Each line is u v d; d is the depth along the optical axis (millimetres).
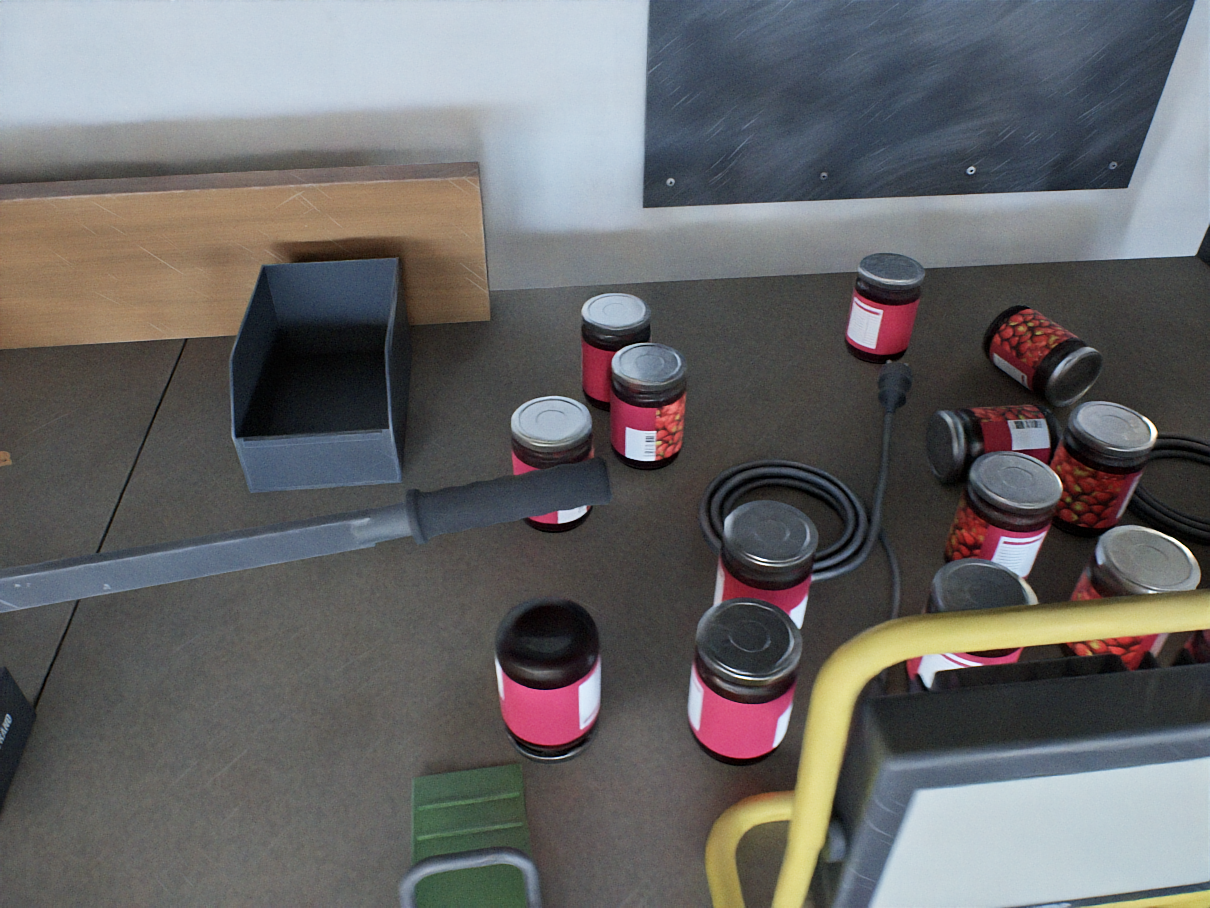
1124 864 453
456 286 1148
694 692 681
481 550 876
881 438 1004
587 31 1245
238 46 1209
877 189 1426
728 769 701
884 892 441
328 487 942
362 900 625
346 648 787
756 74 1296
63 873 637
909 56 1302
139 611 817
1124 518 909
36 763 702
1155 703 395
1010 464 798
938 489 942
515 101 1293
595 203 1401
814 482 930
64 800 679
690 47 1263
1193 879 474
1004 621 363
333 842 656
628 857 649
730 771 700
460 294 1156
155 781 691
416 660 778
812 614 817
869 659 362
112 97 1231
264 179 1057
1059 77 1343
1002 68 1326
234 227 1069
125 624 806
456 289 1151
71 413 1036
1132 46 1325
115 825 664
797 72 1300
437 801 667
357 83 1255
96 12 1165
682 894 629
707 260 1482
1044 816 412
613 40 1256
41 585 585
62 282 1088
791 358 1121
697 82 1294
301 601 827
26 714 718
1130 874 461
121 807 675
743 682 632
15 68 1195
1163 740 386
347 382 1075
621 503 925
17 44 1177
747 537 730
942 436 929
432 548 878
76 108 1235
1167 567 706
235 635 798
